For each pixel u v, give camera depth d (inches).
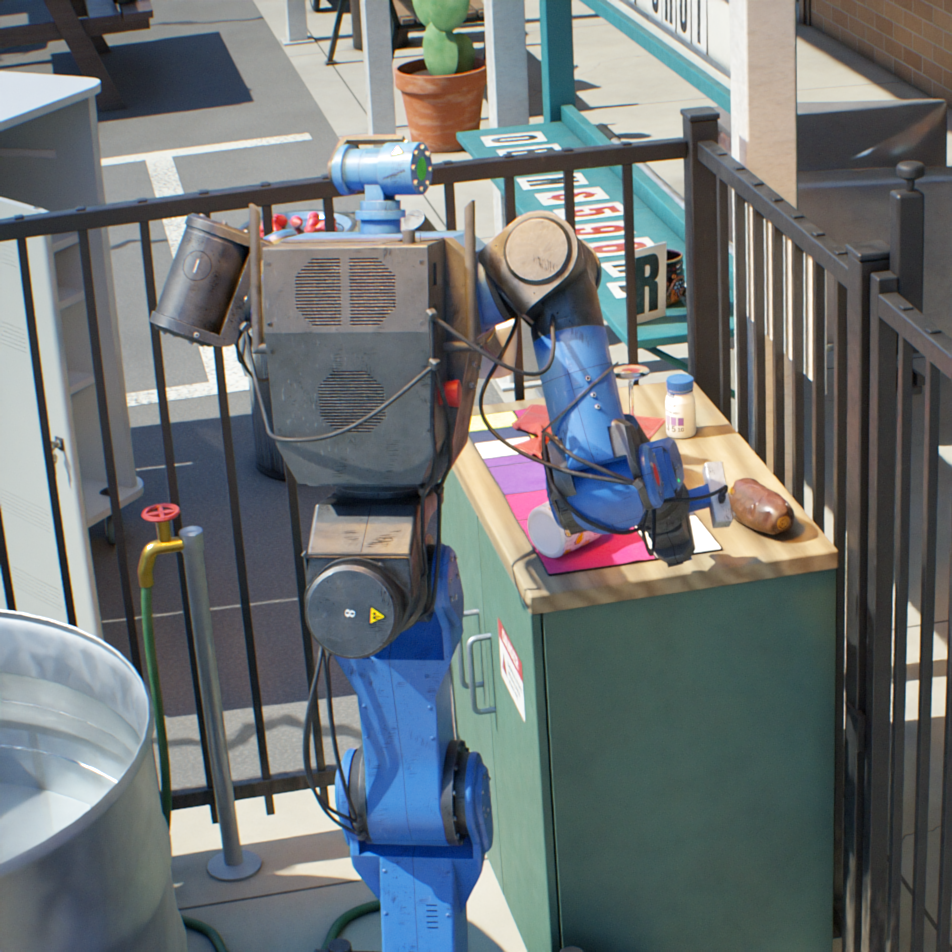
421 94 325.26
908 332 119.49
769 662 135.26
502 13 227.57
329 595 107.13
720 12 171.76
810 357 139.12
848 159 235.15
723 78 173.57
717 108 236.58
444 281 108.76
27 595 183.36
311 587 107.26
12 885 119.88
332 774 163.60
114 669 140.88
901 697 130.54
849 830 140.03
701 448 146.89
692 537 127.52
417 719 118.69
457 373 109.89
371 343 105.47
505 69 230.14
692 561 132.05
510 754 142.54
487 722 149.26
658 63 377.76
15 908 120.44
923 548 122.78
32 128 198.66
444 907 123.95
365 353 105.71
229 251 111.10
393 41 338.56
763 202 139.74
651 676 133.31
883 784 136.32
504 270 108.35
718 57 173.99
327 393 113.99
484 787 122.46
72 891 123.71
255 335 109.11
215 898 158.44
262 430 222.97
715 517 124.99
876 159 236.05
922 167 120.95
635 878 138.81
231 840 160.36
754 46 150.09
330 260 104.66
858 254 123.49
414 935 124.25
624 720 134.00
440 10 323.19
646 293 172.19
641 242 190.63
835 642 136.04
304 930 154.89
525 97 232.01
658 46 186.72
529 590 129.10
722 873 140.53
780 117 152.73
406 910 124.12
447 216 149.36
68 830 122.07
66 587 152.01
